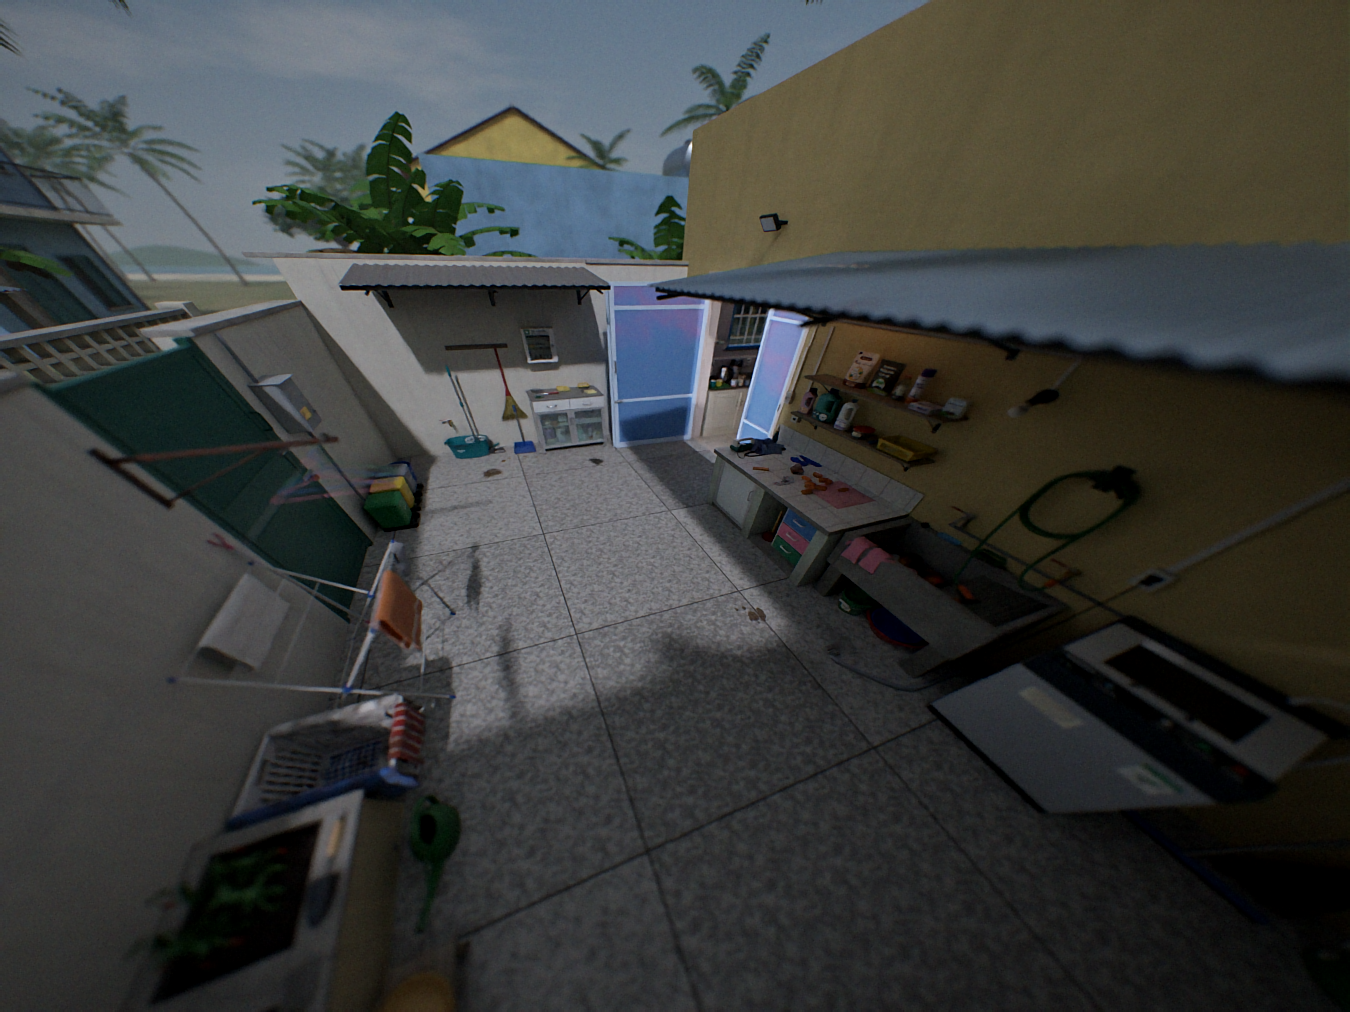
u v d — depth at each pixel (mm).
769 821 1608
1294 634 1274
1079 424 1605
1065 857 1524
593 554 3063
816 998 1221
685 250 3926
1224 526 1341
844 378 2606
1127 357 653
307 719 1585
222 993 957
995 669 2229
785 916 1374
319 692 1973
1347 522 1135
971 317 847
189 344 1835
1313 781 1323
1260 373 544
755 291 1498
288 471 2306
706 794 1687
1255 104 1083
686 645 2345
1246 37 1068
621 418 4500
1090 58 1316
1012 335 785
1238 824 1516
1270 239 1119
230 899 992
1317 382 509
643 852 1517
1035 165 1507
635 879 1450
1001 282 1138
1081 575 1742
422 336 3654
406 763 1609
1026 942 1330
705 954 1295
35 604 1012
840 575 2485
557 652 2289
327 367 3328
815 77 2199
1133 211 1326
